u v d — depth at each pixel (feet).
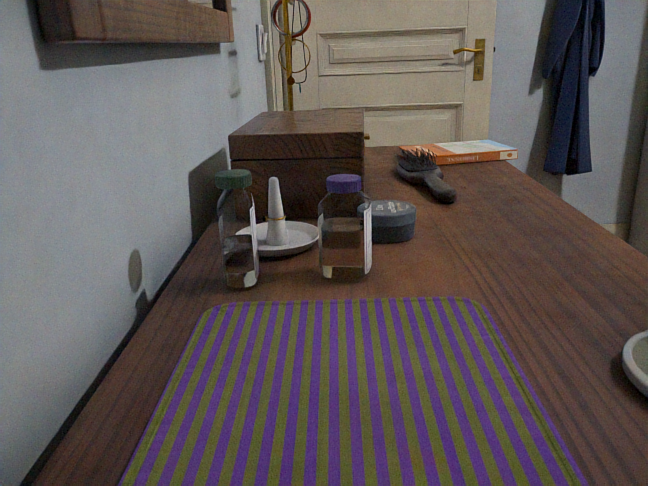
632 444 0.992
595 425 1.043
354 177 1.662
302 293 1.645
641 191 8.884
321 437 1.029
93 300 1.384
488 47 7.639
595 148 8.911
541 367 1.232
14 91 1.069
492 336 1.352
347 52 7.767
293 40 3.468
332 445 1.008
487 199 2.517
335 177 1.671
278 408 1.116
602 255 1.834
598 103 8.672
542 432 1.019
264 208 2.345
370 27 7.632
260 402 1.137
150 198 1.827
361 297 1.603
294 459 0.977
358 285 1.683
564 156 8.345
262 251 1.885
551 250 1.894
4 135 1.033
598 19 7.926
